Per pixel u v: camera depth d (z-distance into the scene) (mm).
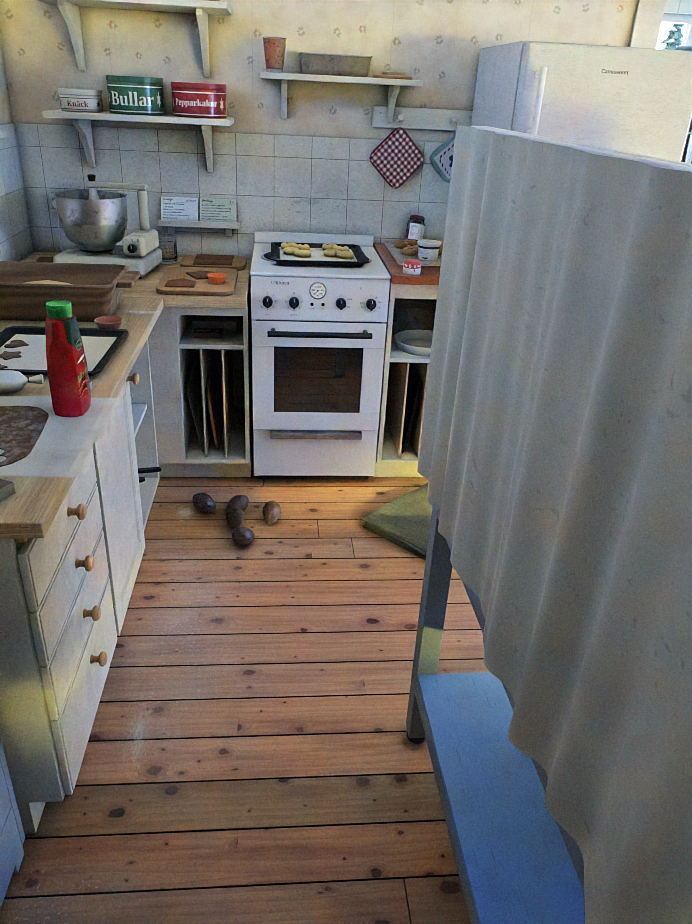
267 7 2646
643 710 609
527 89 2265
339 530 2662
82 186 2871
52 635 1364
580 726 722
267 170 2899
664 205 567
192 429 3093
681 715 535
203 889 1454
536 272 854
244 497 2717
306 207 2978
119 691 1913
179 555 2474
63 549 1432
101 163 2838
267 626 2170
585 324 715
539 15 2728
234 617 2200
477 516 1095
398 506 2776
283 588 2338
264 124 2827
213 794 1649
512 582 905
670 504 568
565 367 754
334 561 2485
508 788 1424
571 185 743
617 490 668
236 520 2581
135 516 2197
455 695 1638
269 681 1970
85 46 2657
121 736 1783
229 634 2134
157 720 1832
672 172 556
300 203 2968
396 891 1469
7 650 1307
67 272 2301
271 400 2743
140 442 2641
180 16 2637
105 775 1681
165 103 2765
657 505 582
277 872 1493
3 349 1892
